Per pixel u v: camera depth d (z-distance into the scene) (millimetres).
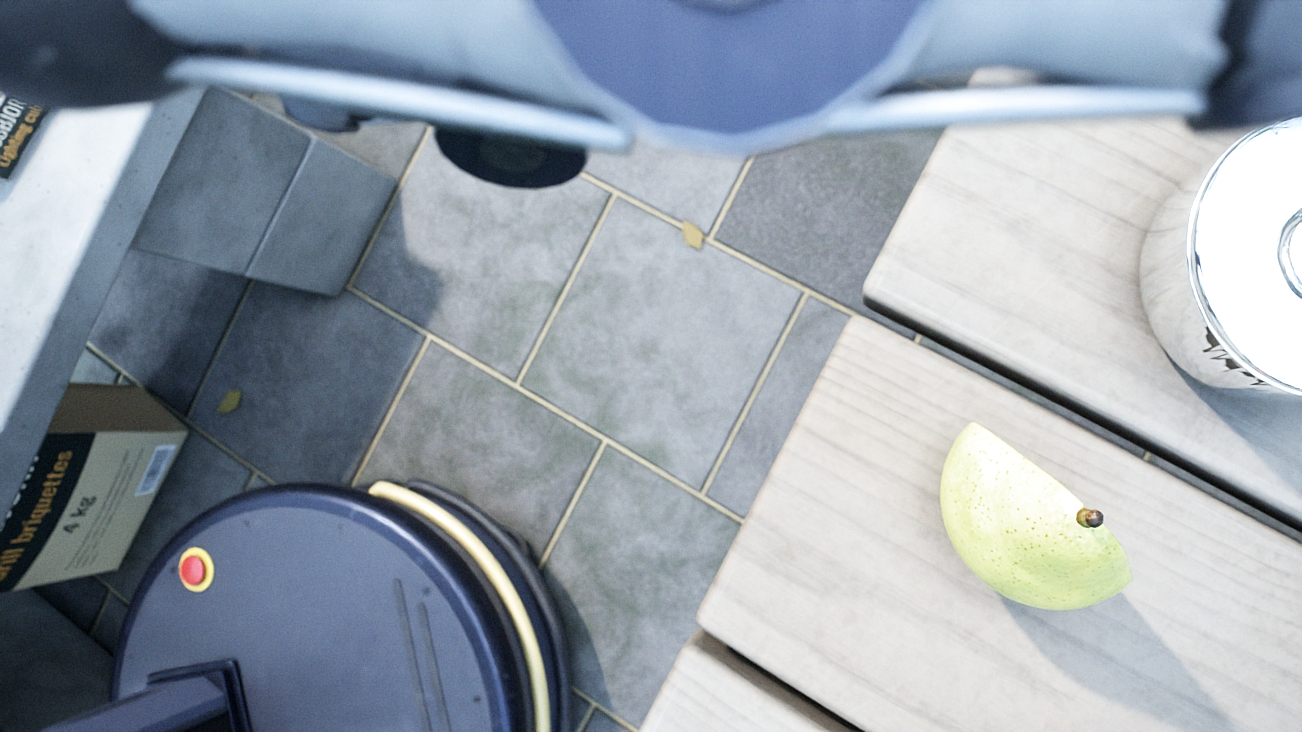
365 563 894
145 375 1284
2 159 781
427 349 1190
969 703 315
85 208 774
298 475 1211
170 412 1271
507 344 1166
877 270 338
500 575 950
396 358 1197
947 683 317
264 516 924
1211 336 260
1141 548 308
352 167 1116
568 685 1002
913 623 322
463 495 1158
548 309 1158
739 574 337
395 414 1191
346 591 896
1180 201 279
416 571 881
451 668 863
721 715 333
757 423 1083
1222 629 299
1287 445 300
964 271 330
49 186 786
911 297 334
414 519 916
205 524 940
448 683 863
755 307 1098
